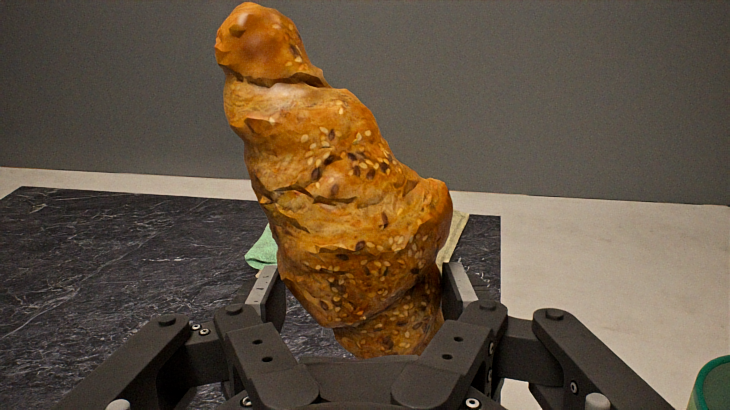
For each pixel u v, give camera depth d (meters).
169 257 0.673
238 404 0.117
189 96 0.789
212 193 0.814
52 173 0.910
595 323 0.533
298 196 0.164
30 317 0.589
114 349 0.539
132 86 0.801
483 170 0.750
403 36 0.676
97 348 0.542
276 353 0.126
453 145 0.739
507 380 0.479
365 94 0.728
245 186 0.828
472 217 0.711
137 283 0.631
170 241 0.704
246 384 0.118
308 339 0.535
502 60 0.665
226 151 0.826
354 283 0.168
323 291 0.172
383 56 0.695
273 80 0.161
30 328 0.574
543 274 0.603
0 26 0.796
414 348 0.192
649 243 0.641
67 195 0.834
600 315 0.542
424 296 0.187
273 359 0.123
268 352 0.126
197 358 0.152
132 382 0.125
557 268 0.610
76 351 0.540
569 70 0.654
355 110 0.166
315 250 0.165
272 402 0.103
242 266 0.647
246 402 0.117
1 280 0.652
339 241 0.162
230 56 0.161
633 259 0.616
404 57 0.690
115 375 0.127
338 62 0.712
